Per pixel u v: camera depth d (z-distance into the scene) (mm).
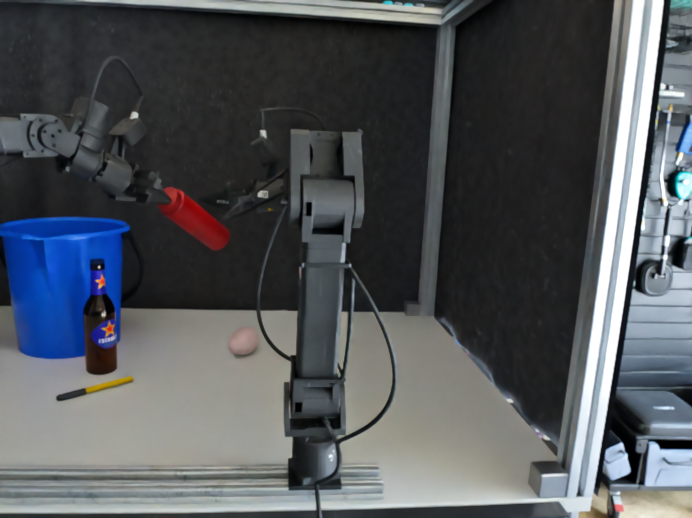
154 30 1399
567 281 875
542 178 950
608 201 680
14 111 1406
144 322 1416
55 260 1100
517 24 1062
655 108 665
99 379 1067
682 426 1967
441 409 1013
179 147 1465
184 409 966
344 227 649
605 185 686
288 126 1485
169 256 1515
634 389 2454
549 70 933
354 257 1578
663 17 650
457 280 1406
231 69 1440
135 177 936
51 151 800
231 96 1453
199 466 762
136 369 1124
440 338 1402
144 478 744
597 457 750
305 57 1456
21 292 1124
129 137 915
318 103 1481
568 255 873
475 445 891
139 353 1209
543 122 954
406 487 771
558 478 752
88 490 694
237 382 1088
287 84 1463
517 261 1050
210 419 936
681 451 1976
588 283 724
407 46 1475
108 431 878
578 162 847
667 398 2168
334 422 753
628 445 2075
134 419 922
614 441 2066
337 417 755
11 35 1369
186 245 1519
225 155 1479
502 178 1129
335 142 681
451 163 1480
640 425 1989
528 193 1014
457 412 1004
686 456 1970
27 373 1075
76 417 916
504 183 1116
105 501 699
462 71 1408
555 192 907
